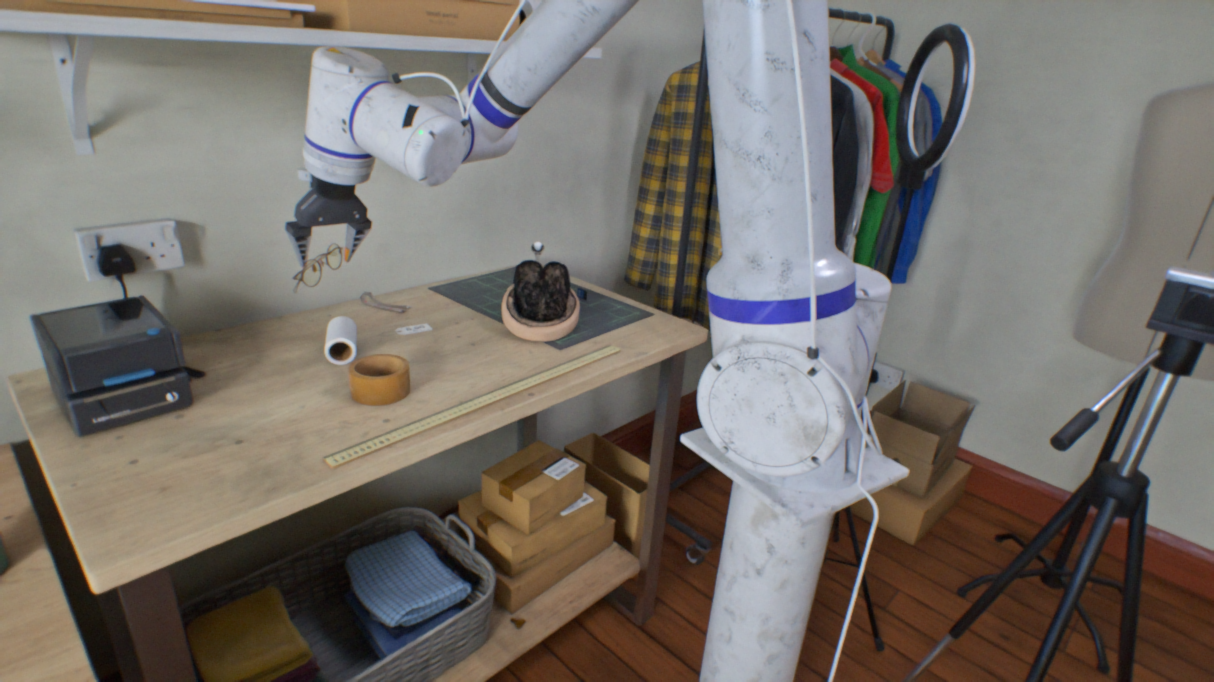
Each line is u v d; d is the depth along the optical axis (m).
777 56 0.614
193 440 0.963
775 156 0.642
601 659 1.690
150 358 0.976
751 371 0.697
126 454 0.923
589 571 1.689
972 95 2.158
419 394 1.126
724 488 2.384
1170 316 0.904
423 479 1.848
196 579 1.472
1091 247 2.034
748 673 1.095
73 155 1.085
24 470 1.178
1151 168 1.506
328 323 1.370
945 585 2.007
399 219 1.537
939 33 1.372
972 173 2.213
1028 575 1.940
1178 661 1.798
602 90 1.850
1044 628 1.876
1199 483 1.989
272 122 1.280
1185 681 1.739
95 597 1.333
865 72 1.897
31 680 0.735
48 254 1.103
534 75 0.912
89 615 1.336
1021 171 2.114
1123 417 1.726
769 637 1.058
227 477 0.890
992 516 2.332
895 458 2.189
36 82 1.025
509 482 1.557
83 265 1.117
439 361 1.243
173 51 1.134
